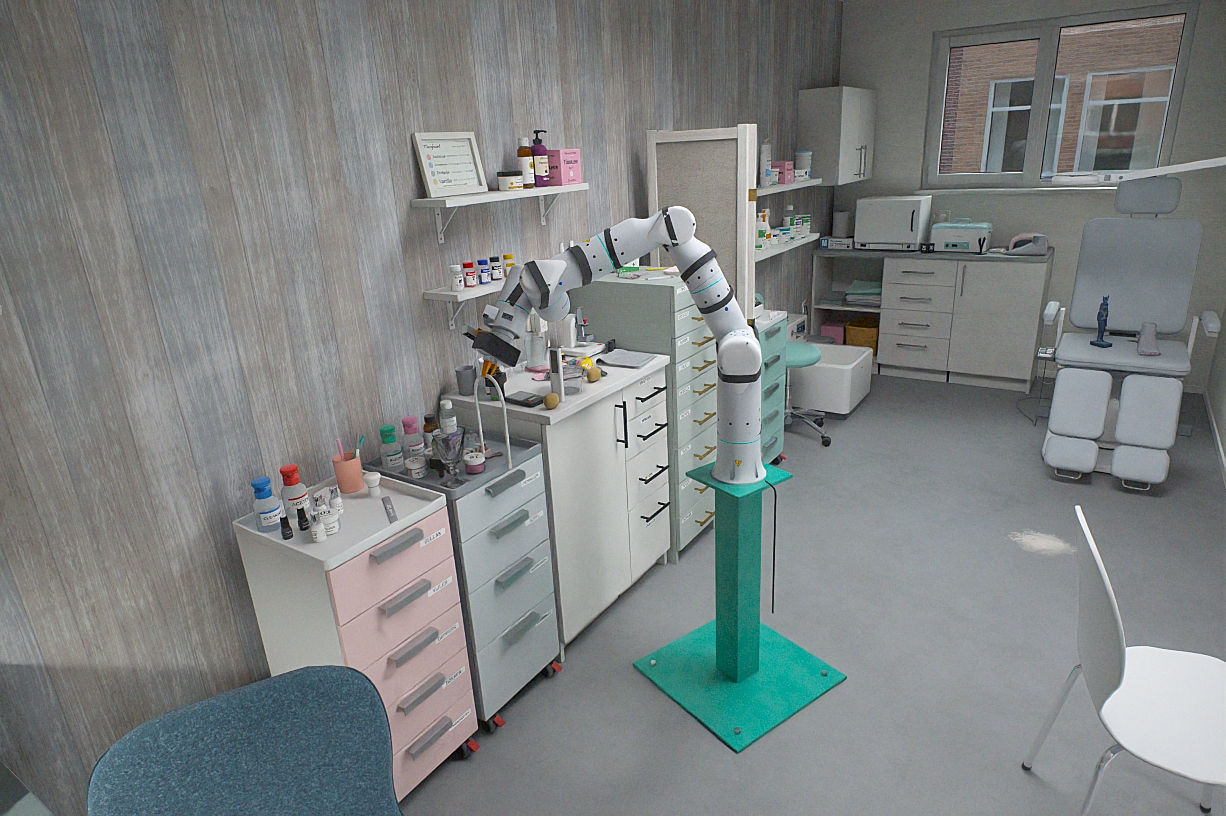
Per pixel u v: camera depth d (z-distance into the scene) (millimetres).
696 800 1949
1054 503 3373
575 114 2820
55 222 1489
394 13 2083
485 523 2038
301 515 1790
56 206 1487
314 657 1788
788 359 4001
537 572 2275
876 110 5149
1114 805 1872
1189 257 3715
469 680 2078
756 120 4175
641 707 2281
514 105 2537
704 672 2399
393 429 2080
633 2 3029
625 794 1978
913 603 2714
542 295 1894
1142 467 3338
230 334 1823
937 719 2174
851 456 3978
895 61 4992
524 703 2324
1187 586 2728
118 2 1525
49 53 1442
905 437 4187
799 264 5085
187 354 1743
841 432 4305
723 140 2902
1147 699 1621
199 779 1067
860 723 2175
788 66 4440
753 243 3119
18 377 1475
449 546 1932
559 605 2415
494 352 1998
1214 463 3678
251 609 1979
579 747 2142
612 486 2569
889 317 5077
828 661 2438
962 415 4463
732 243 3013
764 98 4221
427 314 2346
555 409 2234
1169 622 2539
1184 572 2812
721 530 2222
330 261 2027
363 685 1167
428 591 1890
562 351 2801
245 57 1756
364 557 1701
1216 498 3342
